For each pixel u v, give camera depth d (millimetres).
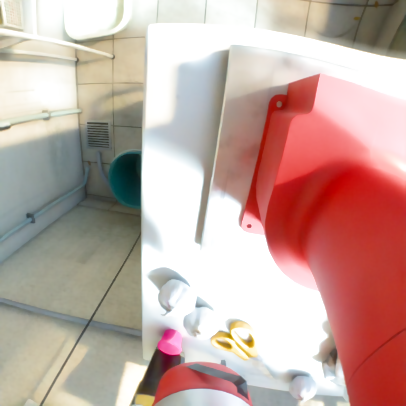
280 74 151
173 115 202
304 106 114
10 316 606
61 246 917
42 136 881
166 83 188
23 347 531
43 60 750
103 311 662
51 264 819
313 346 313
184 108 196
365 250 69
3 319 593
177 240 275
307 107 109
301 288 263
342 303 73
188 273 298
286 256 150
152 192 250
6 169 745
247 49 147
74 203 1227
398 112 86
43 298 680
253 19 678
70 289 724
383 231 66
